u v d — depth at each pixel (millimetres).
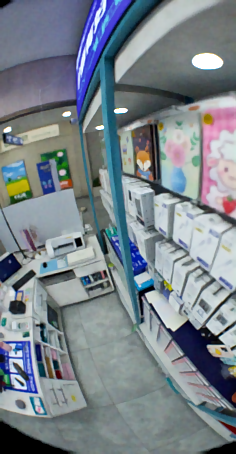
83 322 1447
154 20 82
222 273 316
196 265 513
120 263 1256
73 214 1887
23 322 705
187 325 581
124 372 859
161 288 764
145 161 629
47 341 803
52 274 1391
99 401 480
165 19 69
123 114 734
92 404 427
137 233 766
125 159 839
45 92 853
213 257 345
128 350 1121
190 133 328
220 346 344
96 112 612
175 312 667
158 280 733
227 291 377
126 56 209
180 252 594
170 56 169
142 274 1009
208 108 256
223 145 255
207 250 362
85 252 1559
